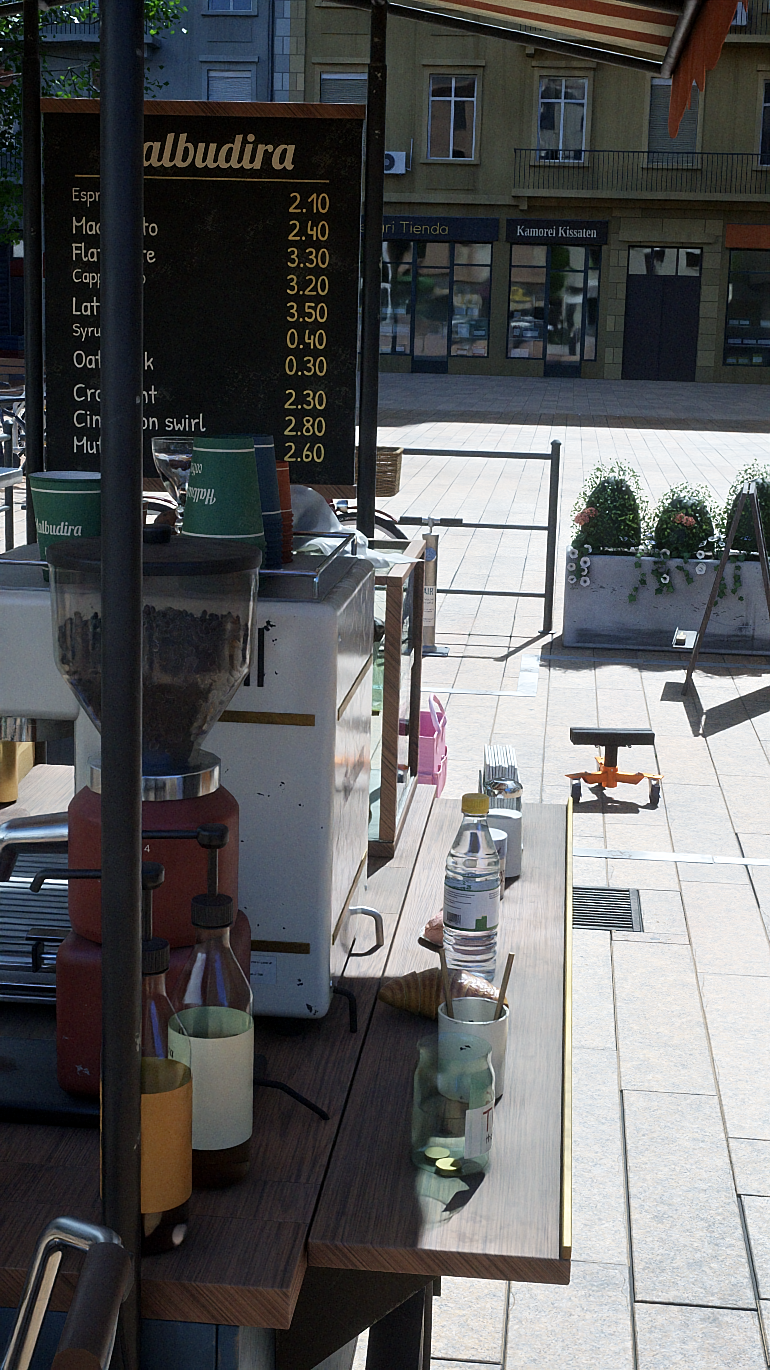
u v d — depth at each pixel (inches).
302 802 74.28
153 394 116.12
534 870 101.10
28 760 118.87
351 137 111.88
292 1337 66.15
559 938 90.22
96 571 63.23
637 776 256.98
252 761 74.15
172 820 65.73
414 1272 60.21
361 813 85.74
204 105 112.17
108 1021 54.77
